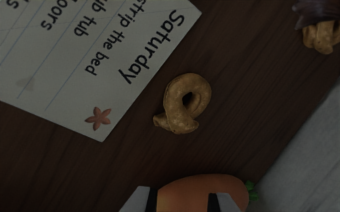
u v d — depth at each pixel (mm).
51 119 226
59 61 210
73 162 260
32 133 234
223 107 301
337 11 223
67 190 270
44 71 208
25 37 194
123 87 238
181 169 316
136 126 270
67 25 201
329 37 292
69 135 247
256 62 293
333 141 347
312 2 228
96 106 236
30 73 205
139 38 225
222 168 341
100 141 251
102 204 294
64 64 212
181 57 257
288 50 302
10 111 220
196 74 263
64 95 222
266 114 331
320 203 339
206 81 267
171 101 259
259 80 305
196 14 235
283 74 314
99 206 293
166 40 235
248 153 348
